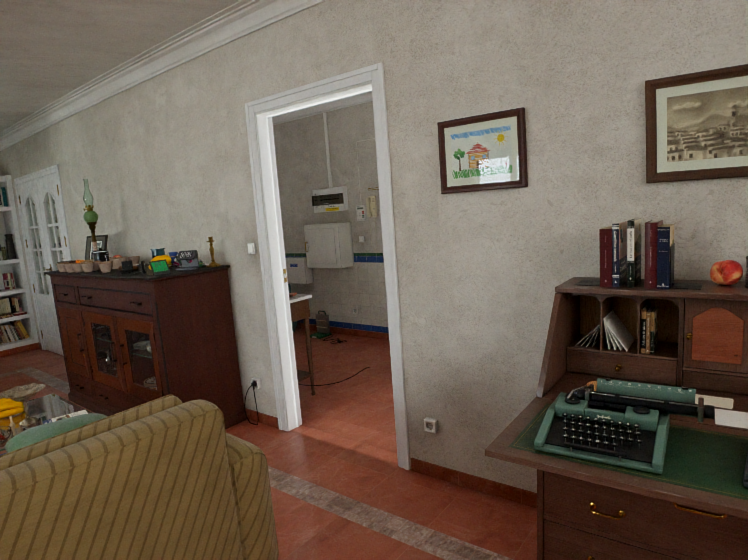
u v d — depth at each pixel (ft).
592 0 5.750
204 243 11.362
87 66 11.411
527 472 7.302
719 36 5.058
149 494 4.502
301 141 18.427
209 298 10.518
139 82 11.939
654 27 5.413
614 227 5.366
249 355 11.001
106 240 13.473
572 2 5.888
